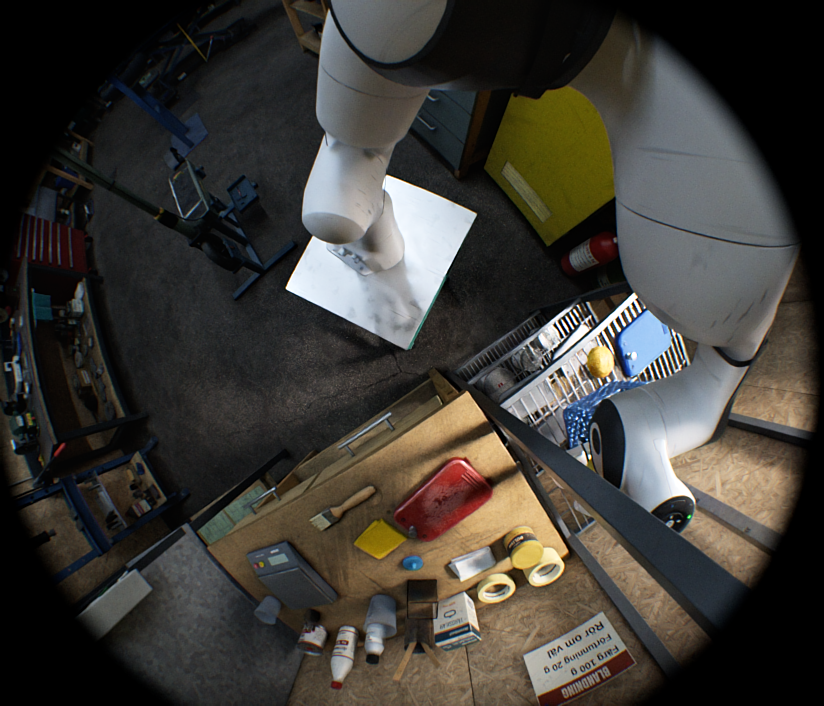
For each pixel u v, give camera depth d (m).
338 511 0.502
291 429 1.443
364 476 0.508
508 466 0.496
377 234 0.469
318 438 1.439
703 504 0.300
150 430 1.506
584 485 0.201
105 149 1.341
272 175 1.338
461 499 0.488
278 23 1.180
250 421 1.451
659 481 0.163
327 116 0.175
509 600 0.503
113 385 1.267
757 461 0.250
